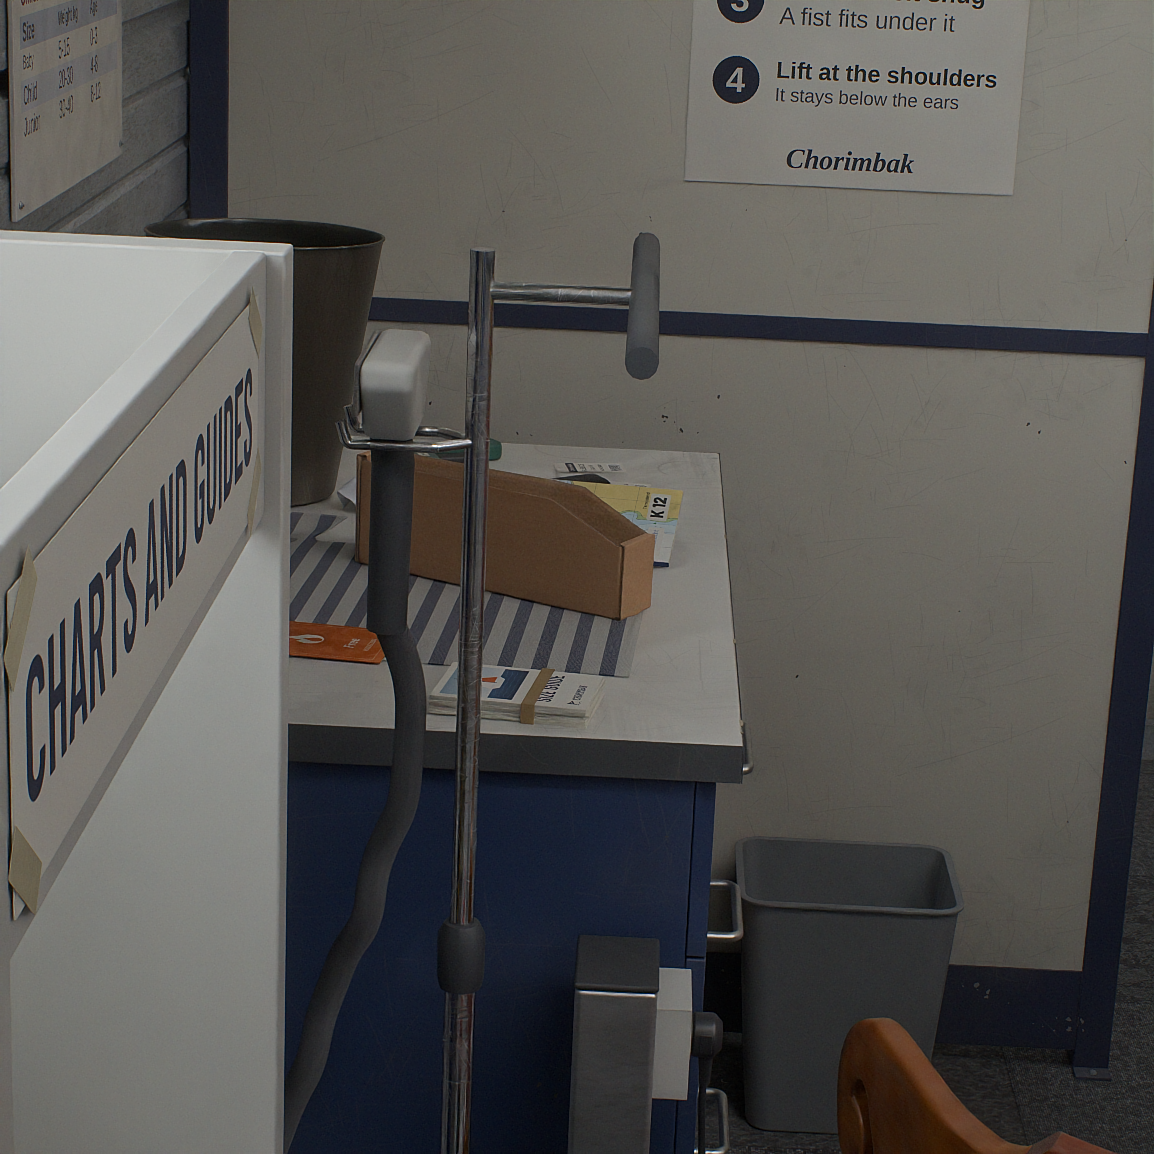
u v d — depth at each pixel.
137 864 1.446
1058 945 3.656
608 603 2.607
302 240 3.054
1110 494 3.475
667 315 3.422
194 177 3.390
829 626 3.537
